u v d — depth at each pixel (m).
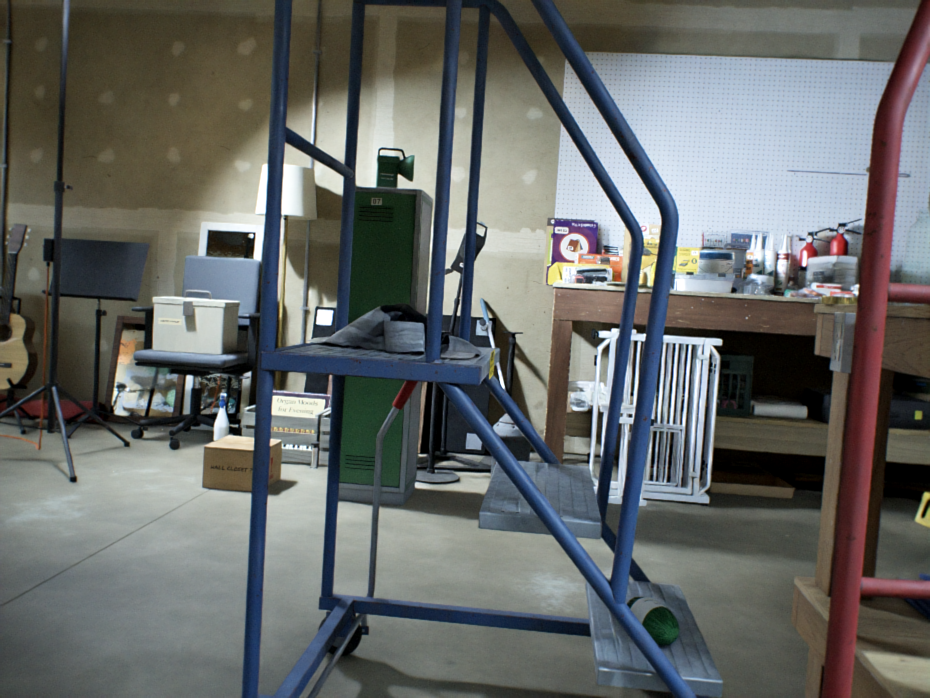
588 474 1.760
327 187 4.712
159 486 3.384
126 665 1.823
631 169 4.518
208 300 4.203
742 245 4.336
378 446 1.929
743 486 3.893
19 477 3.387
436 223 1.356
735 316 3.603
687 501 3.645
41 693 1.680
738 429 3.735
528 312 4.638
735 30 4.450
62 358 4.923
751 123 4.444
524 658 1.985
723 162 4.469
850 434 0.799
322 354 1.408
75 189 4.860
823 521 1.784
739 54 4.454
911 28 0.810
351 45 1.854
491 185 4.621
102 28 4.793
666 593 1.778
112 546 2.607
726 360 3.800
